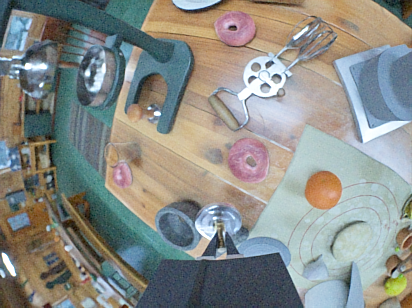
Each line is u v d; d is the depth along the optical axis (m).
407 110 0.118
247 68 0.283
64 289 2.398
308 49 0.247
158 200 0.463
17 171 2.442
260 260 0.139
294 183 0.302
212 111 0.353
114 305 1.348
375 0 0.470
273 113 0.301
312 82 0.258
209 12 0.313
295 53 0.260
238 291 0.103
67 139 2.574
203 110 0.368
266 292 0.095
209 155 0.372
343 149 0.249
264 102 0.305
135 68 0.398
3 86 1.535
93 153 2.128
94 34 1.187
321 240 0.285
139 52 0.414
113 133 0.506
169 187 0.436
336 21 0.202
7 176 2.151
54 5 0.099
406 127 0.169
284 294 0.087
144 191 0.482
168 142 0.414
